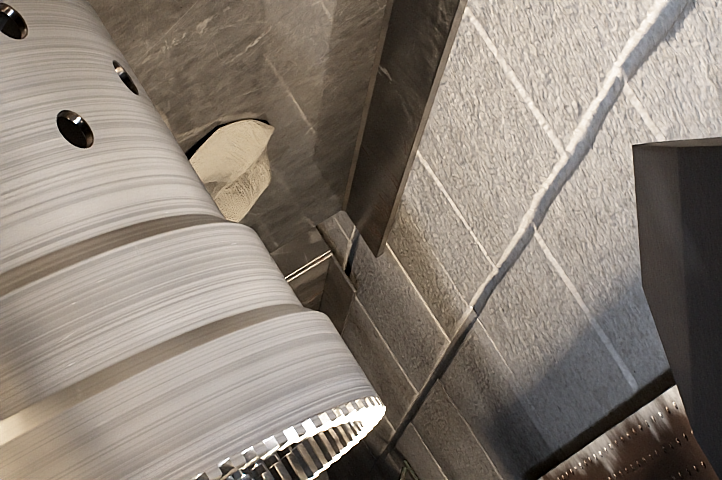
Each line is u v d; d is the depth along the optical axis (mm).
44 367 469
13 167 500
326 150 1968
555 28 1309
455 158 1749
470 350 2151
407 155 1854
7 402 462
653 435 1526
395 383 2750
